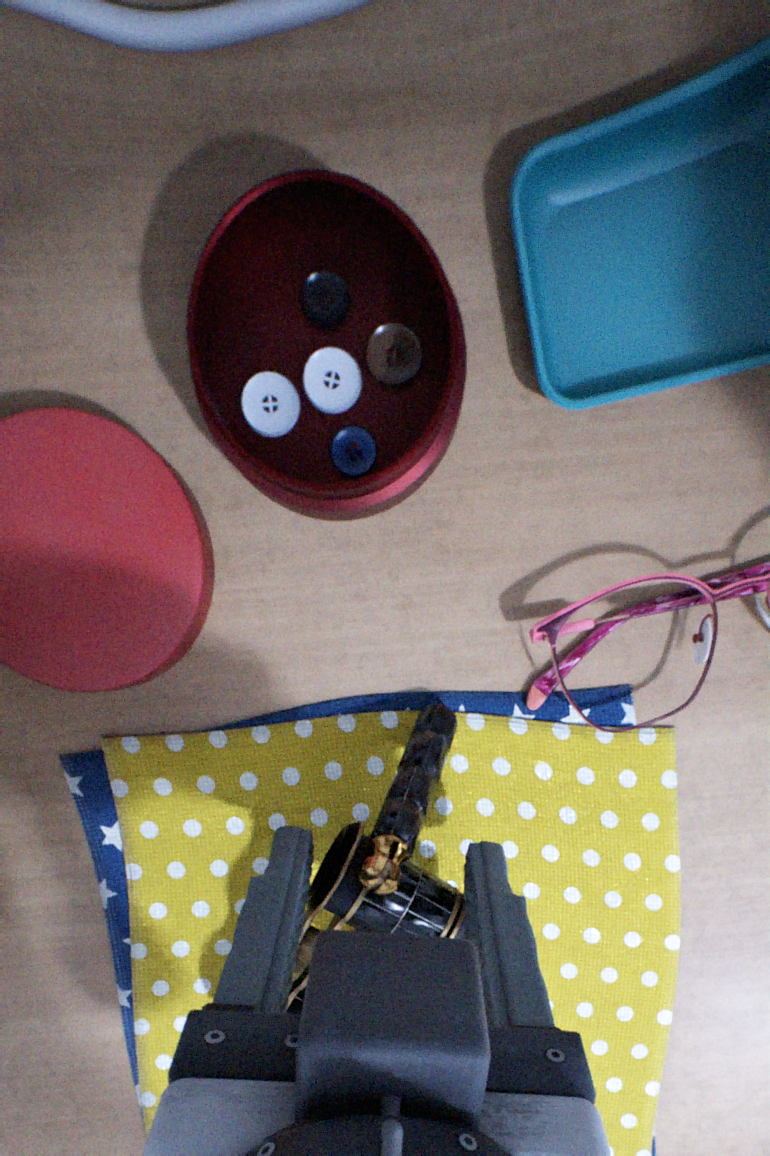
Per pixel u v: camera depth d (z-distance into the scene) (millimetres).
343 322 268
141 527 271
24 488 267
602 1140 158
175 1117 151
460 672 301
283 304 266
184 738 303
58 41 256
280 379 270
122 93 257
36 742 304
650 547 292
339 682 301
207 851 314
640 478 286
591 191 262
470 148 261
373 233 259
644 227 265
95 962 326
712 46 259
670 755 309
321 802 310
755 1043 342
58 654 281
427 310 268
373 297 267
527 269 257
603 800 312
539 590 294
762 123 259
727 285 269
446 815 312
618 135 252
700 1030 340
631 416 281
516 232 255
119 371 274
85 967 326
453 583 293
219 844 313
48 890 318
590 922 325
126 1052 336
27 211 263
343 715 302
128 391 275
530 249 263
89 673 283
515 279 270
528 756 307
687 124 256
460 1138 140
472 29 256
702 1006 337
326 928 323
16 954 324
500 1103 162
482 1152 141
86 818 310
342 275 265
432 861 317
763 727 309
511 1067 172
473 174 263
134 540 272
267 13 250
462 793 310
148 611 278
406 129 260
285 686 301
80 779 307
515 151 262
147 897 318
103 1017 332
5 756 305
